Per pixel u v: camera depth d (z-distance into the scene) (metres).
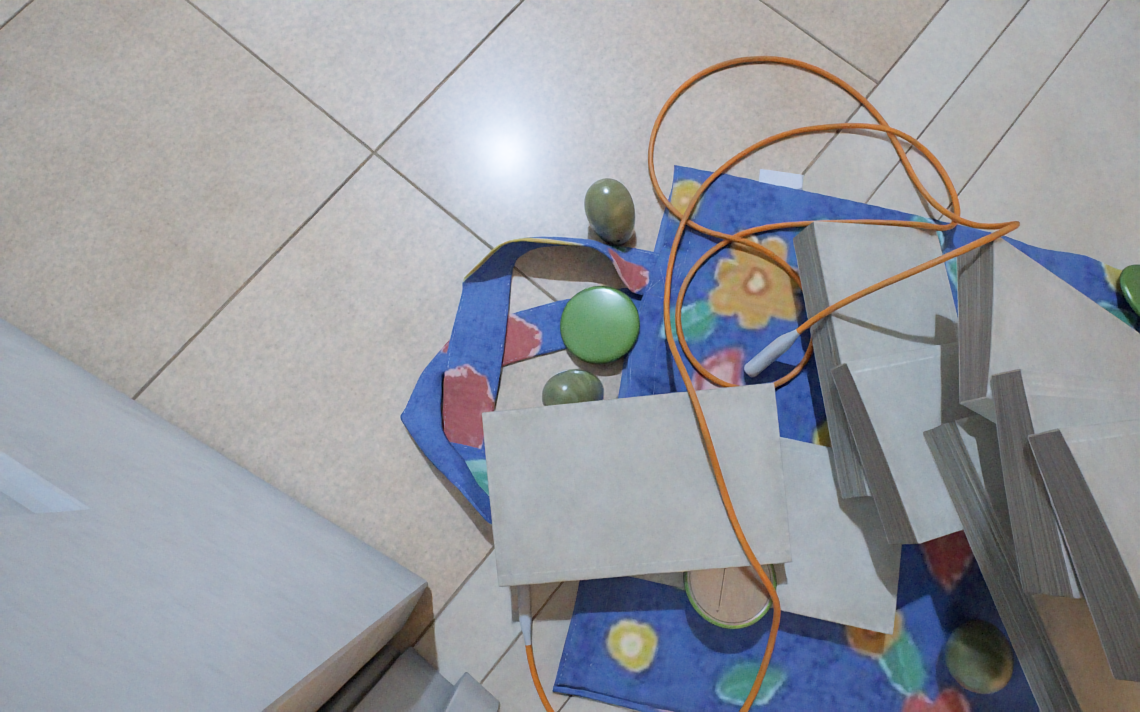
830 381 0.384
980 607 0.394
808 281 0.400
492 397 0.426
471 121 0.468
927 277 0.412
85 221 0.451
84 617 0.178
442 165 0.461
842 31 0.484
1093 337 0.361
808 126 0.465
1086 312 0.366
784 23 0.485
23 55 0.475
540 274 0.446
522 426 0.367
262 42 0.478
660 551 0.360
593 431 0.364
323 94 0.471
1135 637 0.251
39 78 0.471
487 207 0.455
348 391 0.430
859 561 0.379
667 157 0.464
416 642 0.402
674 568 0.360
